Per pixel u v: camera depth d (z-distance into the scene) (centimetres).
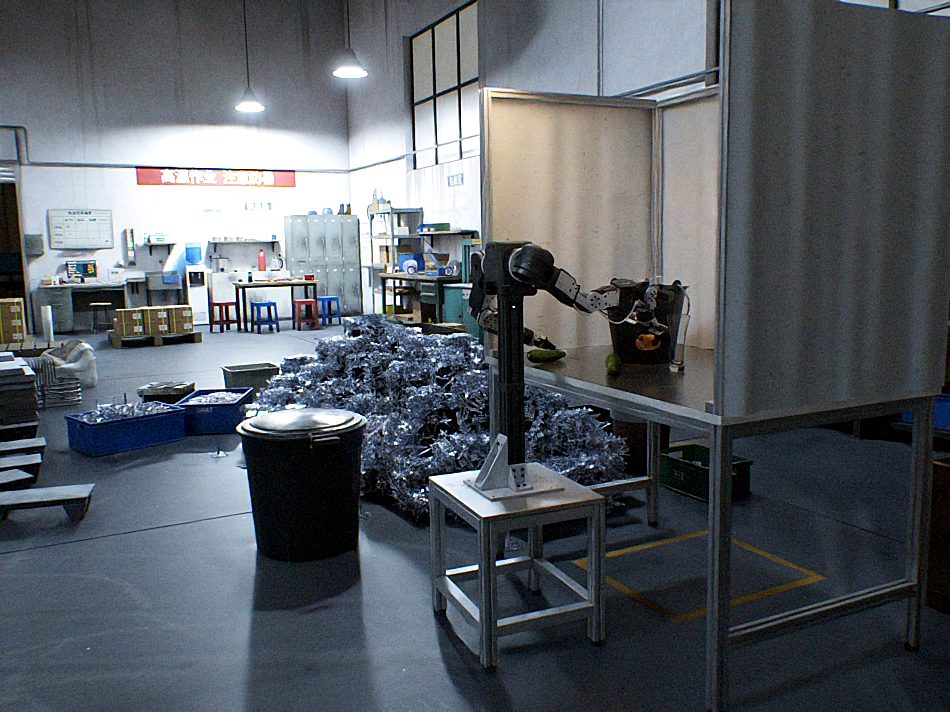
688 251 327.6
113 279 1283.1
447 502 254.7
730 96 187.4
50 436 550.6
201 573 312.2
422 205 1196.7
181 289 1311.2
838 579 295.2
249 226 1395.1
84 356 730.2
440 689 227.3
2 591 299.5
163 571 314.9
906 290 220.8
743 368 196.7
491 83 988.9
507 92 302.8
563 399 436.0
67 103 1249.6
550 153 317.9
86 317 1293.1
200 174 1349.1
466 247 992.2
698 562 313.1
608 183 331.2
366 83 1359.6
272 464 314.3
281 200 1415.6
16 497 374.1
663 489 405.9
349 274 1438.7
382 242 1347.0
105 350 1024.6
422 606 279.7
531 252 229.0
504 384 249.5
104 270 1297.9
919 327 223.7
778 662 238.2
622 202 335.0
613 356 269.3
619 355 288.7
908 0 529.5
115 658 248.4
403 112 1232.2
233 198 1378.0
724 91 189.8
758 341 199.4
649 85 735.7
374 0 1300.2
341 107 1447.4
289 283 1241.3
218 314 1341.8
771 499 387.0
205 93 1339.9
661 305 278.0
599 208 331.4
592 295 239.3
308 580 303.5
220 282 1337.9
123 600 289.5
